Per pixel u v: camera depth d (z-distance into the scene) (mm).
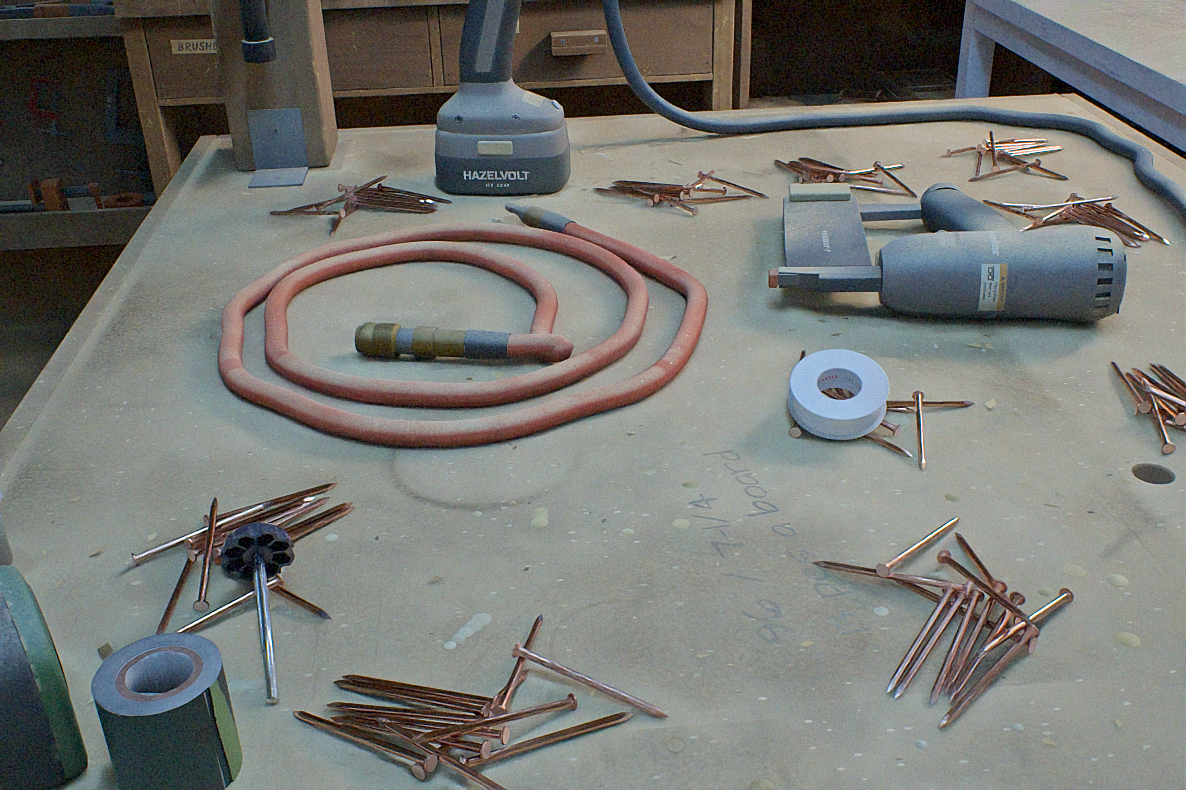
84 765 493
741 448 710
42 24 2450
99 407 773
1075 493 660
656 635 566
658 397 766
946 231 918
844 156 1183
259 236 1032
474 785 488
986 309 832
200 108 2765
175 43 2191
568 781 488
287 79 1147
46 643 473
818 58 2823
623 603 587
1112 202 1053
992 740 502
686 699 528
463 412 756
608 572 609
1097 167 1136
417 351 811
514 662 552
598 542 631
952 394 760
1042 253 816
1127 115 1702
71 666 556
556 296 880
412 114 2813
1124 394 755
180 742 465
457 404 755
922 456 689
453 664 551
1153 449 698
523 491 675
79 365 826
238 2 1111
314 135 1174
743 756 498
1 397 2649
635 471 691
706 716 518
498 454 711
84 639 573
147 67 2207
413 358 823
